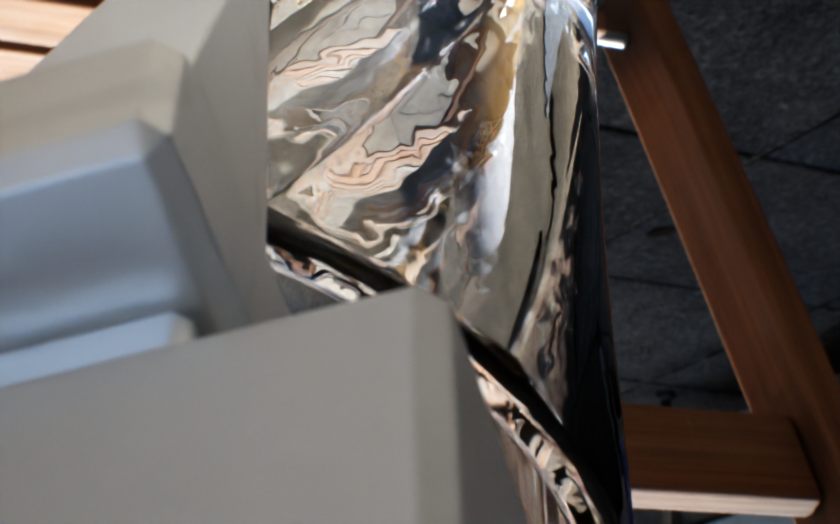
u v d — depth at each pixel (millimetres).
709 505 781
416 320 99
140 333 108
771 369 846
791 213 2602
